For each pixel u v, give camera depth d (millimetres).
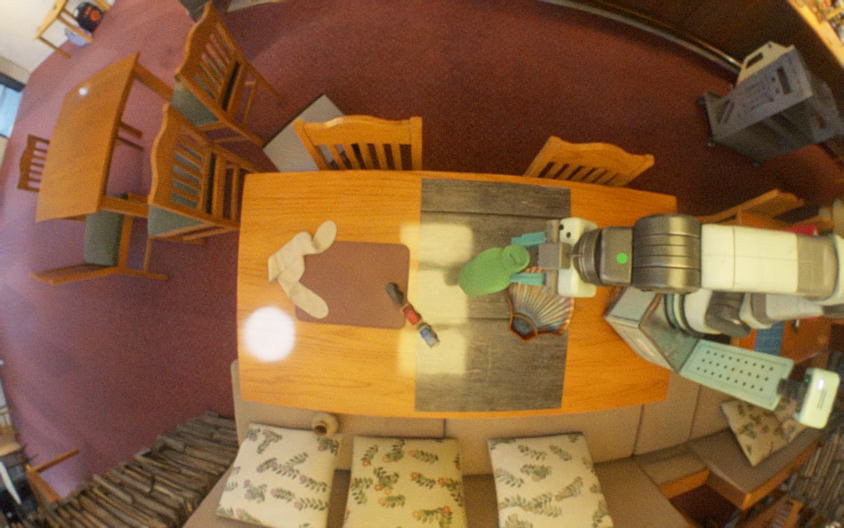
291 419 1143
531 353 857
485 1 1635
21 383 1582
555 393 854
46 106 1643
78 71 1646
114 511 564
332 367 857
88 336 1596
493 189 865
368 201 866
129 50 1641
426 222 864
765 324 371
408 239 864
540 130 1617
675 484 944
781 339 852
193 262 1605
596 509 818
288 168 1447
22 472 1317
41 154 1630
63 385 1587
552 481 919
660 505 824
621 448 1146
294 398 856
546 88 1622
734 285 205
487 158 1614
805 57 896
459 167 1613
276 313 860
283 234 864
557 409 854
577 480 912
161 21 1645
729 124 1347
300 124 769
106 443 1579
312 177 867
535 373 856
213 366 1594
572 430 1140
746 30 1152
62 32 1494
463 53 1626
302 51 1629
